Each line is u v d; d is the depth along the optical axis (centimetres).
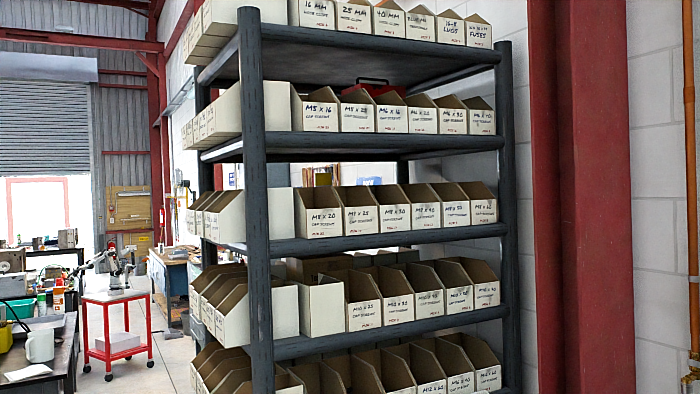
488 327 199.8
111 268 476.0
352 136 149.9
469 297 170.8
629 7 142.5
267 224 138.1
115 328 638.5
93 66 1066.7
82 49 1096.7
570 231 149.5
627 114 143.5
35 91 1053.3
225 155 164.7
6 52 997.5
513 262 177.8
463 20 170.1
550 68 150.4
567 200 150.0
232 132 141.6
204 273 195.2
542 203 148.9
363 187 162.1
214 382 173.1
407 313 160.0
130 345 476.0
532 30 147.1
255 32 135.8
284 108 147.2
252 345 137.5
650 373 141.4
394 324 158.1
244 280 165.5
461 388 170.5
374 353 180.0
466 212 170.9
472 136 171.2
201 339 395.2
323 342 145.7
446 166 219.4
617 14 141.5
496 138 175.3
